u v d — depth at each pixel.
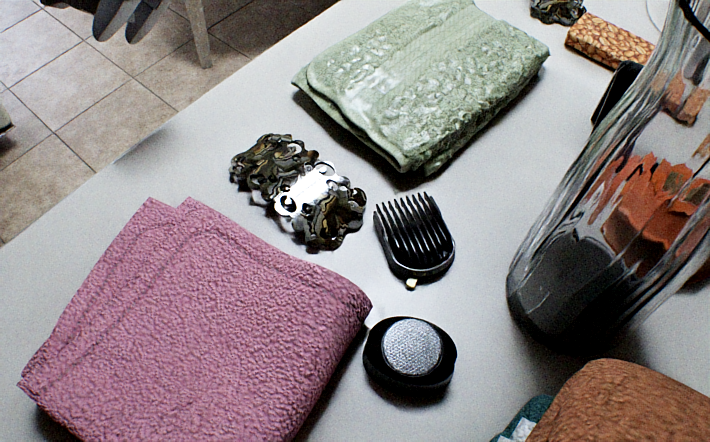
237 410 0.256
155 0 0.364
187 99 1.619
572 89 0.421
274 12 1.856
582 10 0.465
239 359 0.275
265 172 0.354
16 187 1.433
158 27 1.810
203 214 0.326
